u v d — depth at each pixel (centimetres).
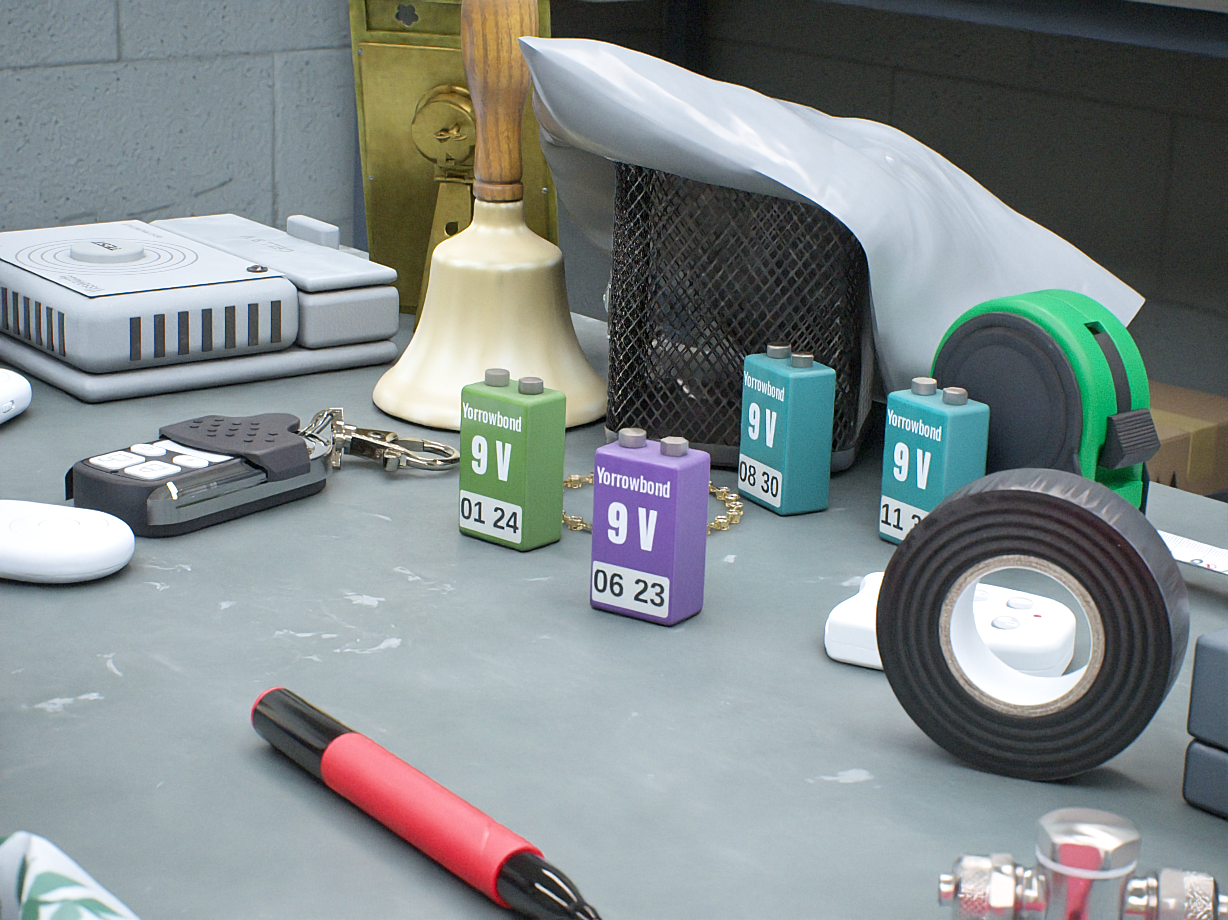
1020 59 315.0
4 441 82.5
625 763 58.8
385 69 96.9
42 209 305.7
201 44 314.7
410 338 98.1
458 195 98.3
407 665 64.4
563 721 61.2
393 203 99.7
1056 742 58.2
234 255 95.1
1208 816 57.1
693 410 88.6
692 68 351.9
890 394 74.5
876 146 81.3
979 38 319.3
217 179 320.7
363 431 81.2
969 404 73.5
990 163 321.1
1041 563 57.3
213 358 89.8
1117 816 48.3
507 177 86.1
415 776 54.1
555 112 76.9
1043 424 73.1
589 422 86.6
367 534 74.5
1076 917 47.4
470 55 84.9
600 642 66.5
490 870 50.8
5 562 68.8
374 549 73.2
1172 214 301.5
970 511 57.6
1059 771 58.3
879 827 55.9
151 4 308.9
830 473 82.3
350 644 65.7
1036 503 57.0
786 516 77.7
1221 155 295.1
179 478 73.7
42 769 57.3
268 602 68.6
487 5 84.1
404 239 100.3
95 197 310.0
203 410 87.0
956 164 325.3
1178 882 47.6
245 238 97.6
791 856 54.3
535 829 55.2
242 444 76.2
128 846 53.6
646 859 53.9
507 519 73.4
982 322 74.3
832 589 71.2
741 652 66.2
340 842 54.2
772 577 72.1
